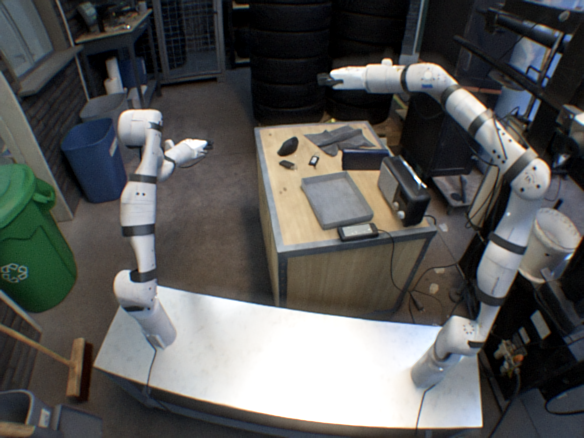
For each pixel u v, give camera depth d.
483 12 1.371
